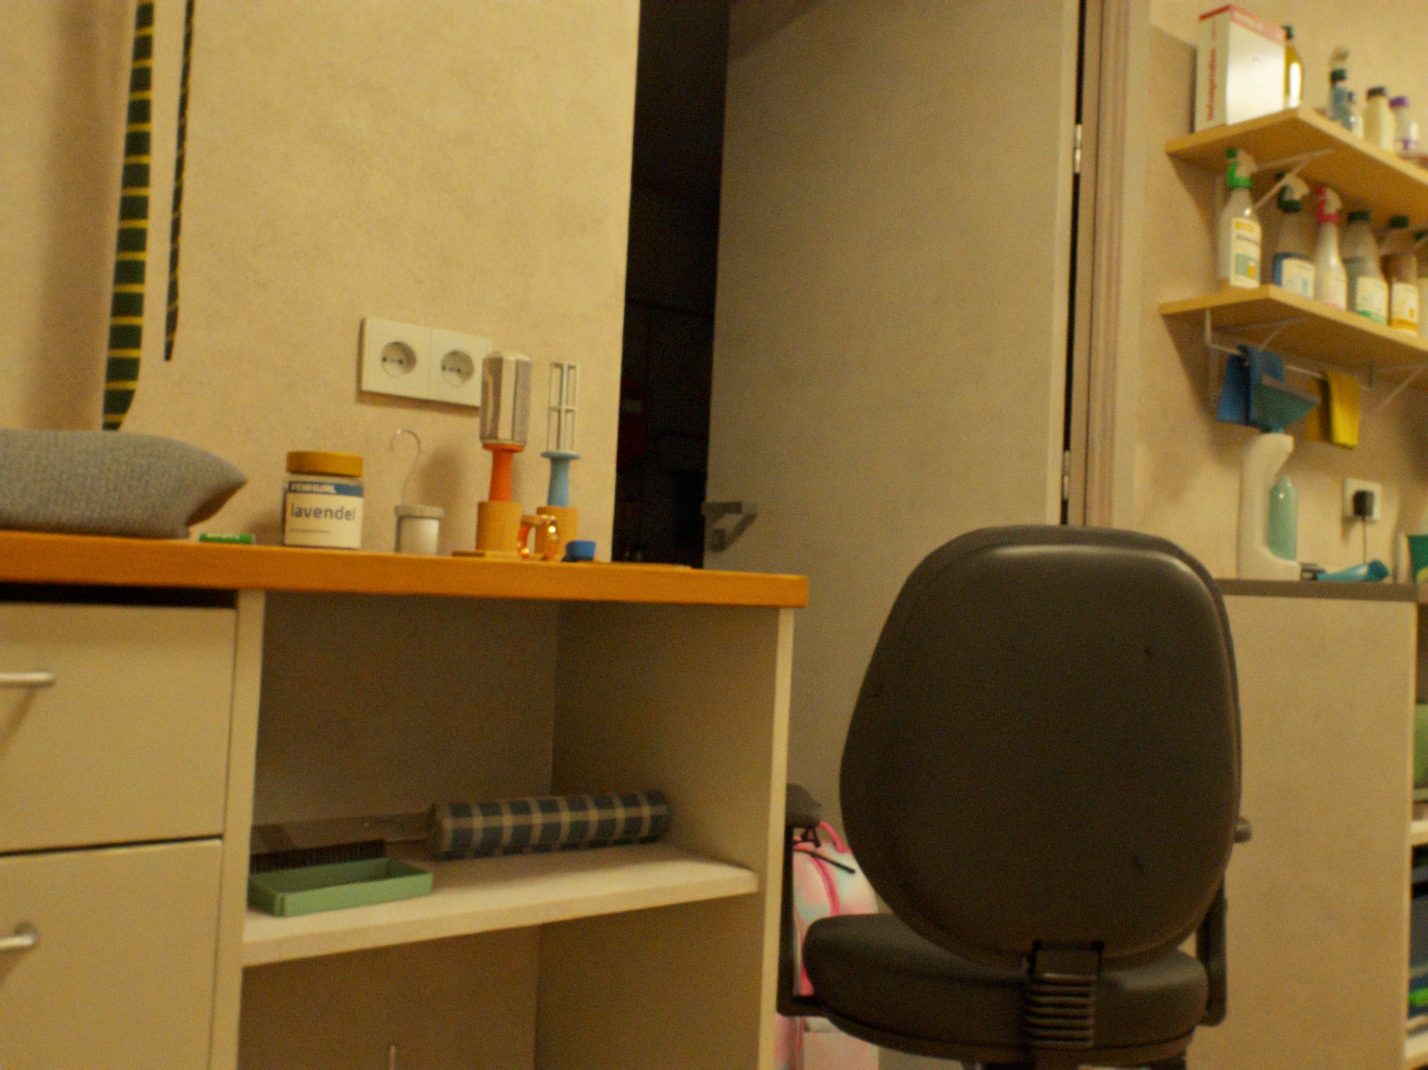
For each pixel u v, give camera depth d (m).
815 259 2.844
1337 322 2.272
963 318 2.477
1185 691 1.310
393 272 1.382
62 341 1.181
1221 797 1.340
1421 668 2.296
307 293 1.323
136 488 0.868
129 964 0.824
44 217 1.172
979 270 2.452
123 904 0.822
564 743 1.463
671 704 1.299
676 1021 1.257
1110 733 1.292
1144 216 2.251
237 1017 0.870
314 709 1.314
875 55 2.728
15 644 0.785
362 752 1.346
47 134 1.174
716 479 3.088
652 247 5.309
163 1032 0.837
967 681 1.295
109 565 0.801
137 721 0.828
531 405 1.487
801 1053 1.911
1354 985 1.931
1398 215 2.583
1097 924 1.292
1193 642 1.315
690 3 3.581
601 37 1.549
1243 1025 2.068
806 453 2.827
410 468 1.393
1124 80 2.288
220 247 1.269
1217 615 1.341
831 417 2.768
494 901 1.022
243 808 0.873
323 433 1.333
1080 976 1.292
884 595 2.603
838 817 2.670
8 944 0.750
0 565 0.764
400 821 1.327
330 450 1.338
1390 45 2.838
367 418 1.363
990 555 1.301
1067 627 1.291
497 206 1.460
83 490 0.843
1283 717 2.047
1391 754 1.909
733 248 3.093
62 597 1.169
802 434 2.842
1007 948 1.292
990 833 1.289
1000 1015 1.334
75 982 0.804
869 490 2.658
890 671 1.336
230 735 0.869
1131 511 2.230
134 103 1.150
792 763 2.798
